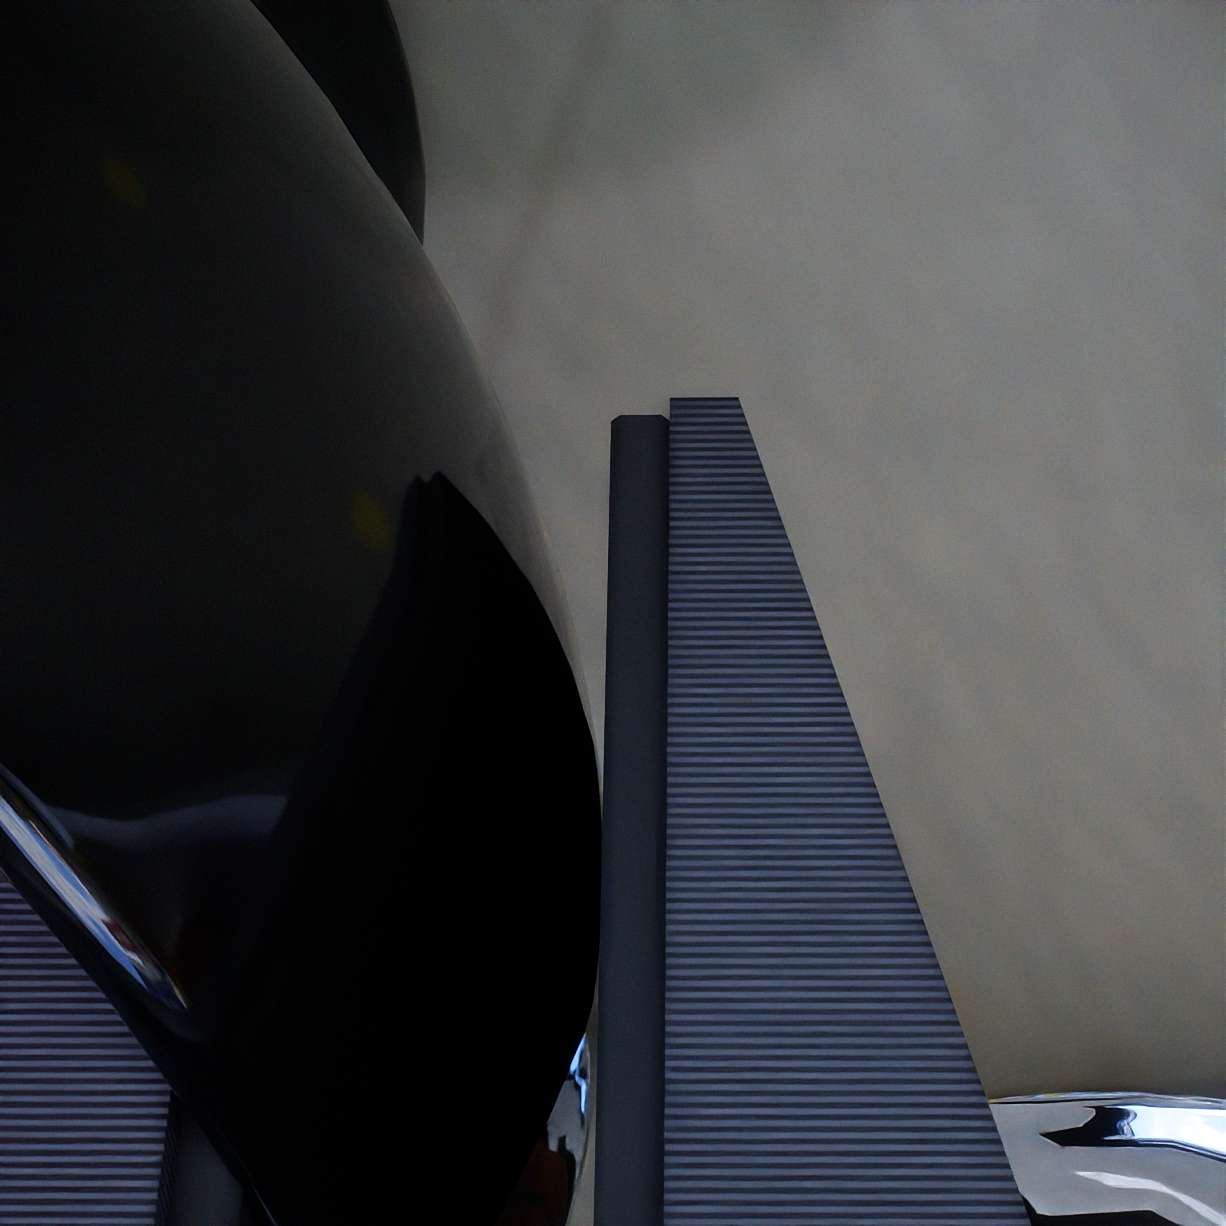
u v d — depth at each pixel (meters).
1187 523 0.153
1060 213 0.142
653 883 0.098
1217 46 0.133
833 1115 0.091
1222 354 0.145
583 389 0.160
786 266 0.150
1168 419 0.149
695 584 0.104
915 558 0.161
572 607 0.172
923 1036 0.093
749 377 0.156
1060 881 0.174
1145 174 0.139
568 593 0.172
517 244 0.155
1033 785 0.169
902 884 0.096
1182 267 0.142
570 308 0.157
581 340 0.158
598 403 0.161
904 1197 0.089
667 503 0.108
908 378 0.152
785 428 0.157
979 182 0.143
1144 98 0.136
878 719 0.170
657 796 0.100
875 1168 0.090
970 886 0.177
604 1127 0.093
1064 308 0.146
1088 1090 0.186
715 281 0.152
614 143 0.148
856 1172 0.090
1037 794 0.170
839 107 0.142
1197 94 0.135
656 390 0.159
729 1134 0.091
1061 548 0.157
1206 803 0.166
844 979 0.094
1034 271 0.145
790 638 0.103
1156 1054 0.182
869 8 0.138
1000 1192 0.089
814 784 0.099
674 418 0.109
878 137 0.143
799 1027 0.093
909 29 0.138
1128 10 0.134
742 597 0.104
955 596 0.162
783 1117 0.091
